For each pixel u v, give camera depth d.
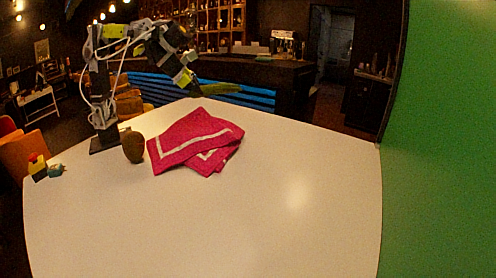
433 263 0.097
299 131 0.677
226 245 0.291
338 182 0.435
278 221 0.340
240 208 0.368
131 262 0.235
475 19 0.067
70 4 2.852
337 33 5.524
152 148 0.510
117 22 5.457
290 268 0.252
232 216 0.349
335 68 6.128
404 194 0.256
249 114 0.804
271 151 0.557
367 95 2.402
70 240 0.229
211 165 0.466
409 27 0.358
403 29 0.385
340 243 0.285
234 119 0.754
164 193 0.391
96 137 0.577
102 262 0.217
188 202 0.374
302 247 0.286
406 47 0.398
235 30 3.460
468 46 0.098
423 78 0.267
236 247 0.289
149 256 0.253
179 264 0.250
